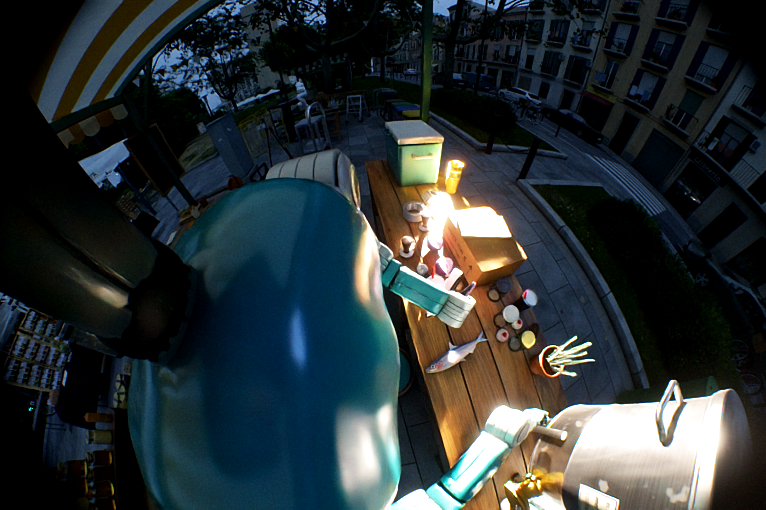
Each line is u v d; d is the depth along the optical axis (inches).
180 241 2.74
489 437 7.20
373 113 194.13
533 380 18.79
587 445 4.67
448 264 27.89
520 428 6.39
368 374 2.16
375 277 3.95
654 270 36.44
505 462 12.49
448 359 20.72
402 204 38.78
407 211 34.83
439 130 149.57
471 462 6.11
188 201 46.91
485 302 26.19
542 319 52.63
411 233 34.15
